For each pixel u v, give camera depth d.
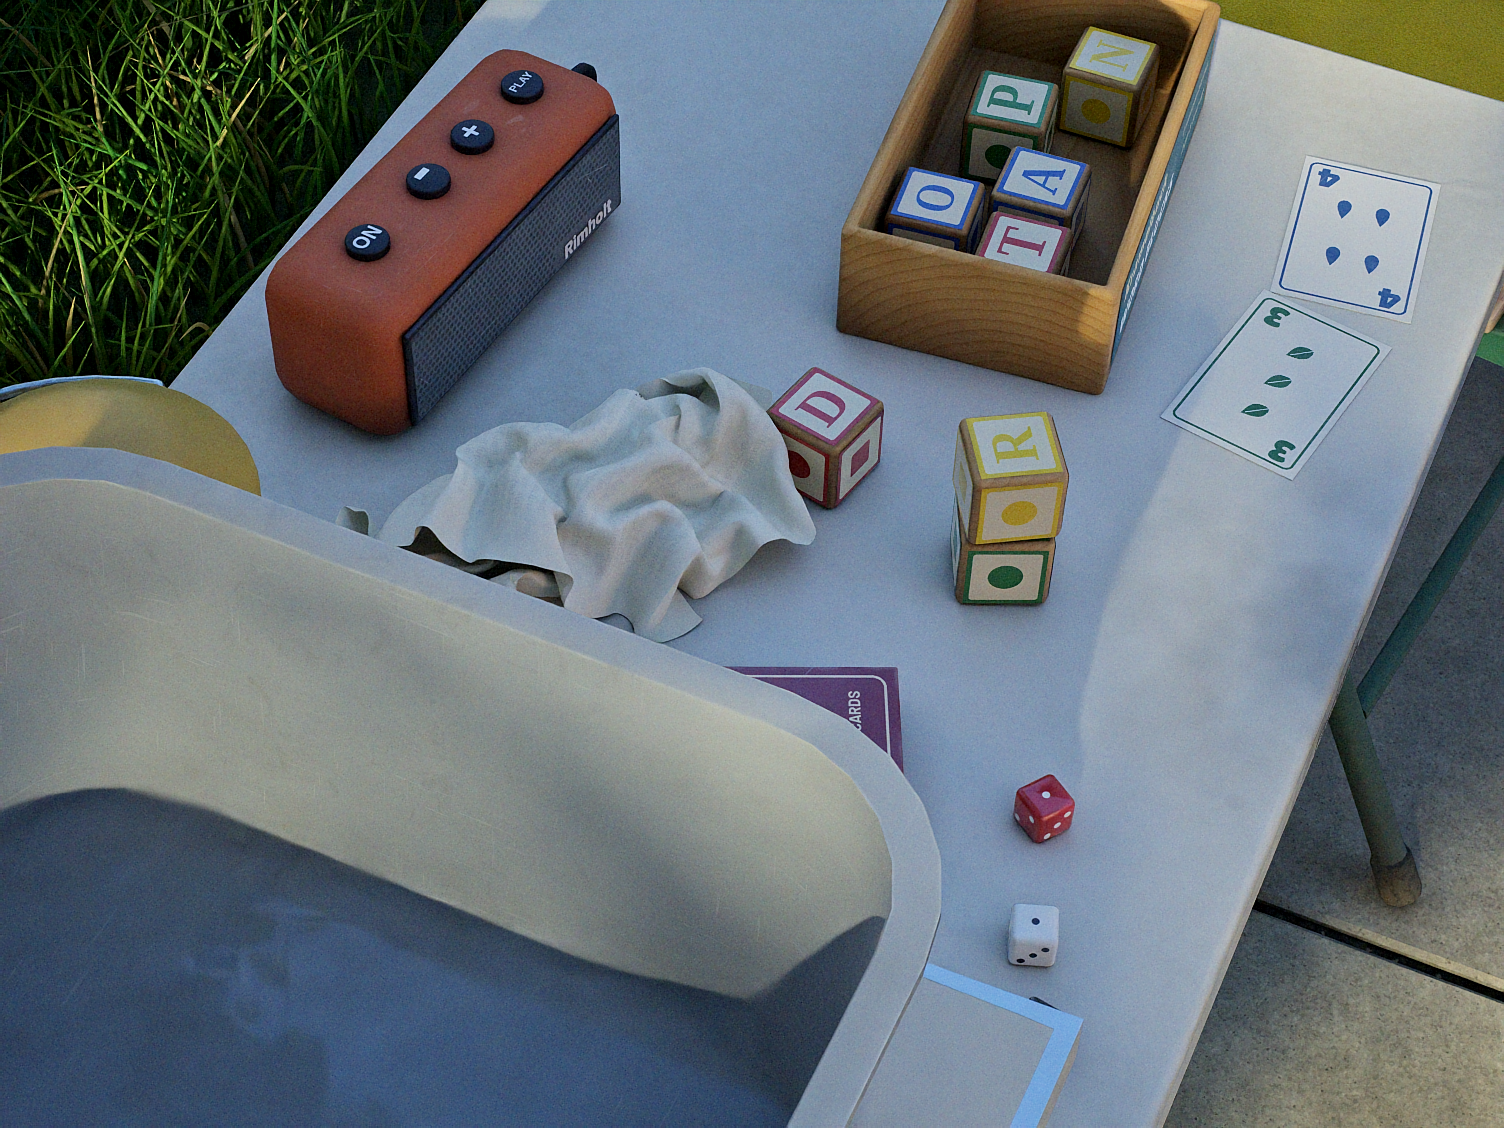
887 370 1.138
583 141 1.133
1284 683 1.039
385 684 0.672
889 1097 0.697
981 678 1.038
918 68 1.174
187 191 1.864
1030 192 1.150
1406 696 1.802
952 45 1.212
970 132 1.184
